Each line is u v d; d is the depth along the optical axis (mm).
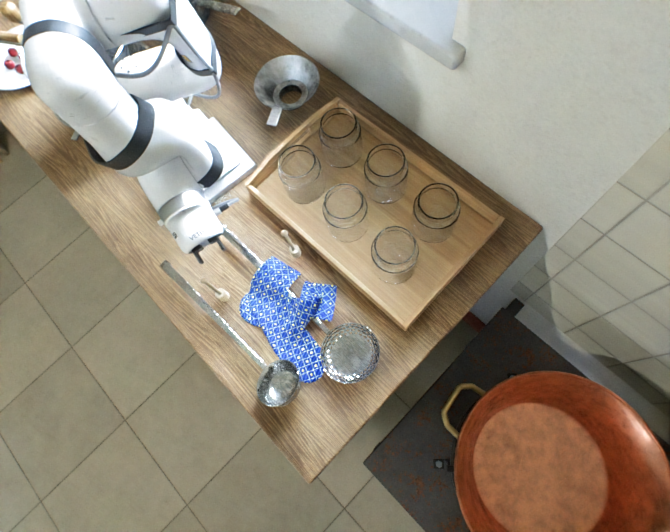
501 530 865
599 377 1136
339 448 736
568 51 528
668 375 867
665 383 897
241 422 1598
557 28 517
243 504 1506
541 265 923
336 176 901
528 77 601
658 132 517
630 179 586
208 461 1565
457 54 645
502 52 603
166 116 571
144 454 1598
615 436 865
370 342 778
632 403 1102
